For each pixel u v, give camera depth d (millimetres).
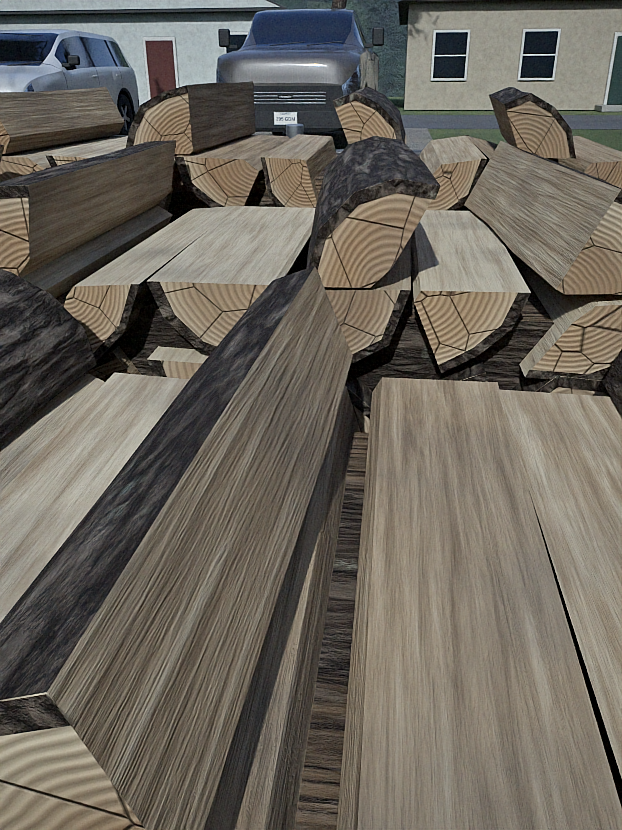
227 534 264
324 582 375
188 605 226
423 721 264
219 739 220
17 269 595
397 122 960
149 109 975
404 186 544
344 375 497
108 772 172
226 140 1151
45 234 611
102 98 1296
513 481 418
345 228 561
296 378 395
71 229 662
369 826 227
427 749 253
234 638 247
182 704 207
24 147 1050
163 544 223
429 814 231
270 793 247
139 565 208
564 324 584
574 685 279
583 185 595
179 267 651
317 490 420
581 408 512
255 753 257
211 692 223
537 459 442
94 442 467
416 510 391
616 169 932
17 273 597
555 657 292
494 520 382
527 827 226
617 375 527
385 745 255
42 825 184
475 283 598
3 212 574
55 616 191
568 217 597
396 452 451
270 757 258
